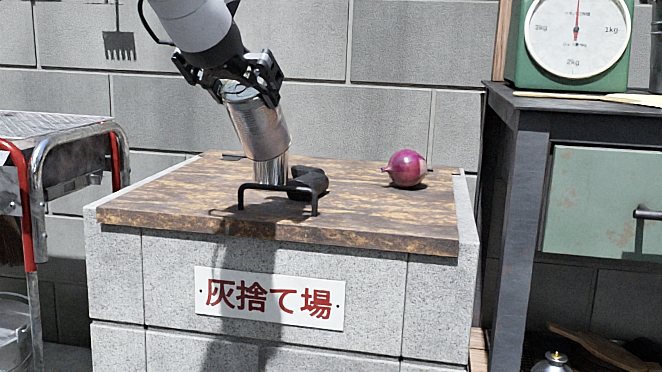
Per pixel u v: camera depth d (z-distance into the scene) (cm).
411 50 132.6
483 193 134.3
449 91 133.2
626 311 137.0
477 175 132.3
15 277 166.6
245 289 91.5
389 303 88.0
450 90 133.5
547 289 139.2
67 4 144.9
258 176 105.4
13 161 97.3
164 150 149.5
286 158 105.9
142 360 98.3
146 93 146.4
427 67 132.8
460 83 132.3
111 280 95.9
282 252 89.3
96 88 148.6
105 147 123.6
